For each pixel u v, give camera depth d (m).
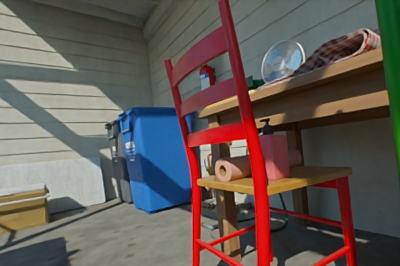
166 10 2.893
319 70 0.611
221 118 1.058
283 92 0.722
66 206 2.668
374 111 1.104
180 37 2.729
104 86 3.147
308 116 0.711
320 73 0.610
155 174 2.115
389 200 1.183
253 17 1.803
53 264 1.273
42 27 2.755
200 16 2.371
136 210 2.336
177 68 0.728
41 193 2.141
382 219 1.210
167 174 2.189
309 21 1.437
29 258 1.392
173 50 2.885
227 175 0.700
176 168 2.249
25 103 2.615
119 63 3.288
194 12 2.444
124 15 3.303
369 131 1.222
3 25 2.537
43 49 2.744
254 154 0.541
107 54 3.191
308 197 1.551
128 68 3.359
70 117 2.877
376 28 1.158
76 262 1.268
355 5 1.232
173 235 1.525
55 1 2.796
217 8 2.138
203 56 0.592
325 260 0.666
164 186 2.170
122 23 3.341
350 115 1.191
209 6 2.235
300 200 1.447
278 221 1.583
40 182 2.574
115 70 3.242
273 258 1.088
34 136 2.646
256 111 0.882
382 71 0.549
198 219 0.829
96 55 3.101
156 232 1.618
